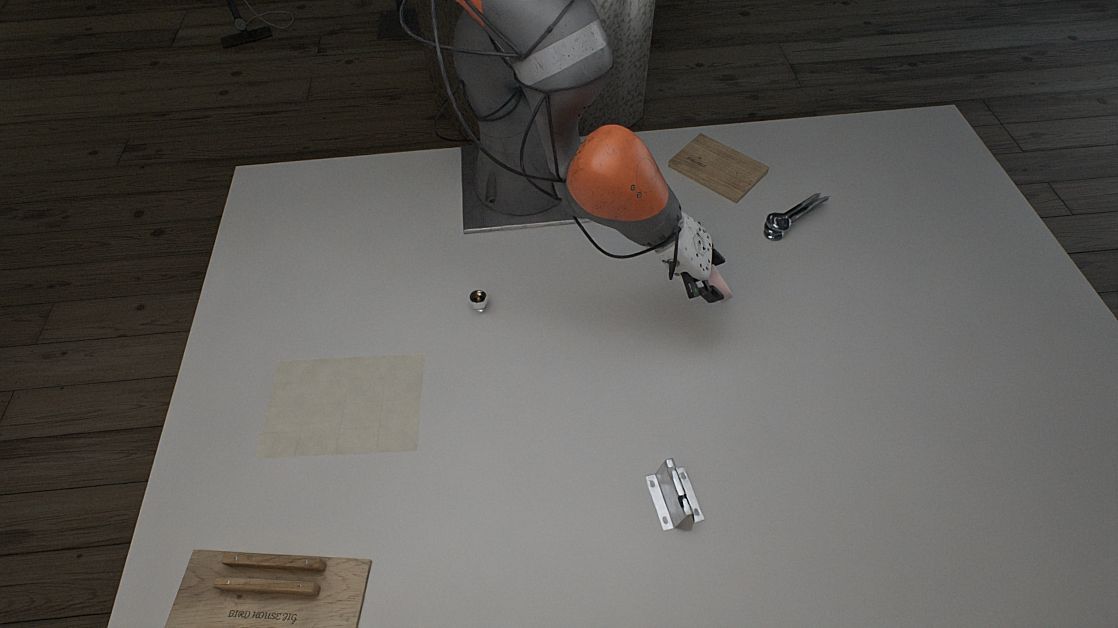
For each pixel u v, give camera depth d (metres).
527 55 0.807
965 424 1.123
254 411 1.172
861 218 1.415
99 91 3.073
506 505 1.059
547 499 1.063
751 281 1.320
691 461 1.096
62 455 1.972
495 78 1.173
